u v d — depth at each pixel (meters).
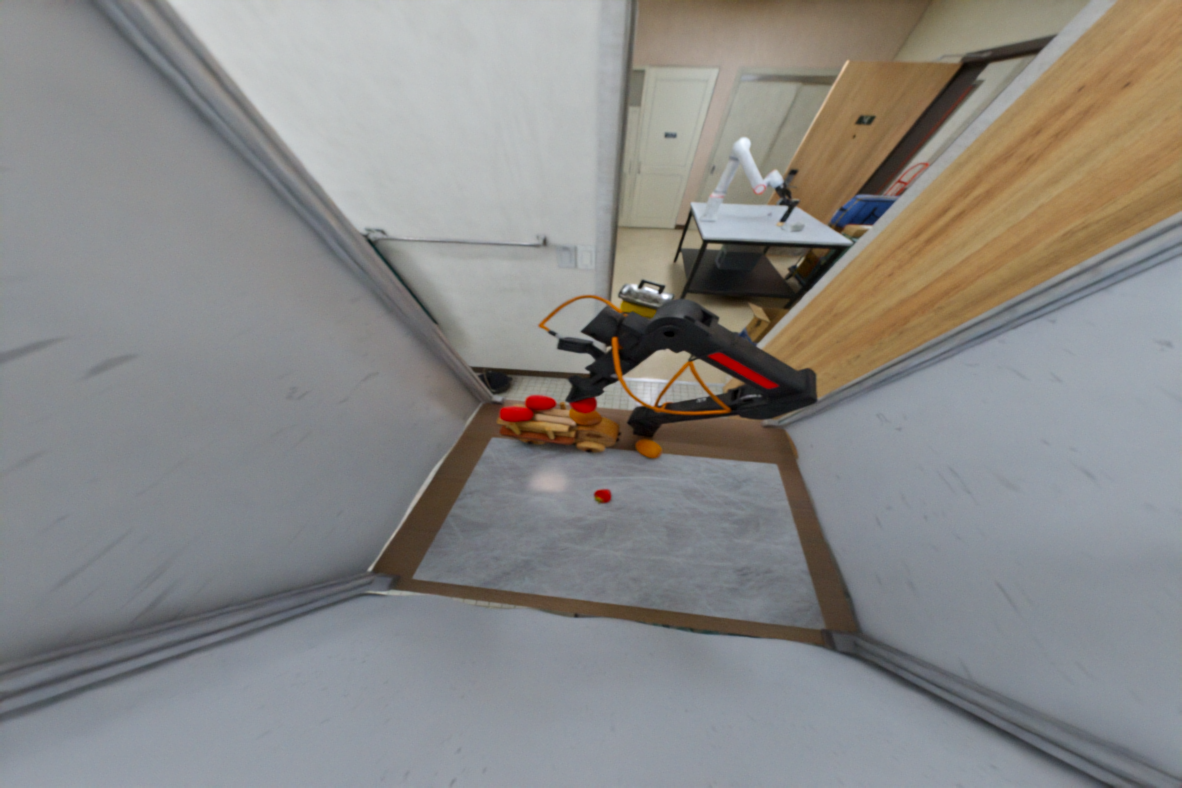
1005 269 0.576
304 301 0.330
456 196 0.906
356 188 0.907
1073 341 0.305
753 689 0.309
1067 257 0.494
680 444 0.718
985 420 0.359
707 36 2.939
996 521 0.330
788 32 2.876
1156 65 0.443
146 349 0.226
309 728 0.200
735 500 0.613
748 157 2.056
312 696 0.228
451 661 0.302
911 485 0.432
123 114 0.197
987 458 0.351
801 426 0.702
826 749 0.231
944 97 2.474
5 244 0.167
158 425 0.242
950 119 3.752
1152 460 0.246
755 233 2.279
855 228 2.310
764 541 0.554
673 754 0.205
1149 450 0.248
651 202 4.531
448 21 0.579
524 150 0.776
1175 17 0.435
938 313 0.685
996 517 0.331
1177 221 0.238
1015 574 0.311
